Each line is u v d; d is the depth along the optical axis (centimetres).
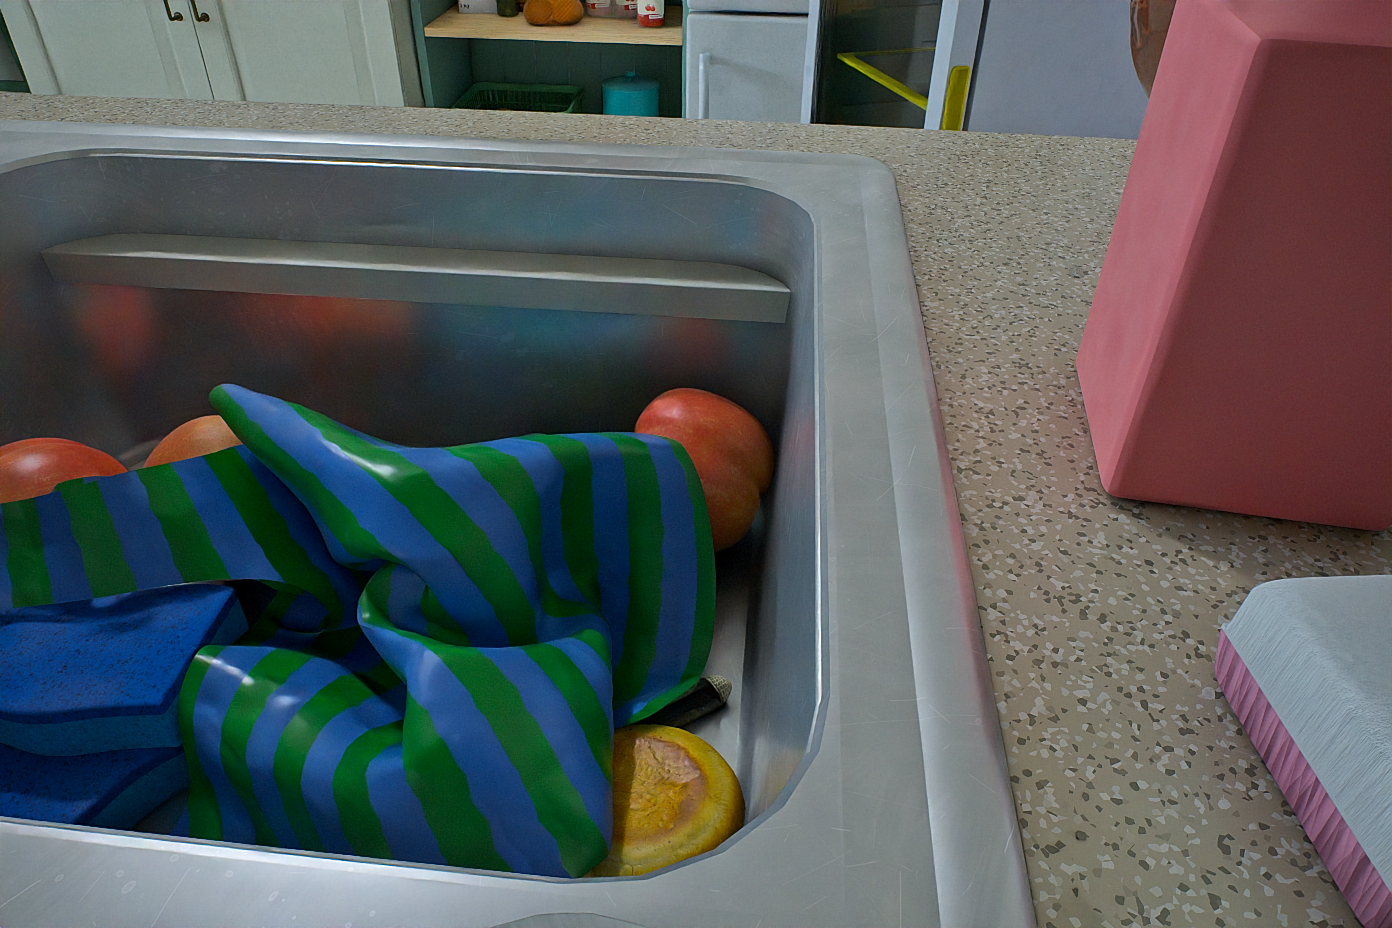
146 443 56.9
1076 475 28.4
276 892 17.4
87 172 49.5
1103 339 29.5
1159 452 26.1
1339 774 17.6
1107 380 28.4
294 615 44.1
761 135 52.8
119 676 36.5
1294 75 20.2
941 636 22.5
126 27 233.6
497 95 281.5
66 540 38.6
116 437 55.4
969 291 37.9
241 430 40.4
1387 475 25.1
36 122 51.9
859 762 19.9
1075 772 20.1
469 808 30.6
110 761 36.5
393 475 36.8
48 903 17.2
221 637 39.5
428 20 242.0
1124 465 26.6
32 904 17.2
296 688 36.4
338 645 43.8
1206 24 23.3
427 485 36.9
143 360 54.9
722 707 42.4
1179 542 26.1
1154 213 25.7
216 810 35.9
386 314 52.6
